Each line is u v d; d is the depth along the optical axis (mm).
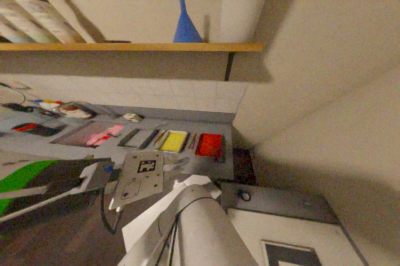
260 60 360
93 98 705
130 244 295
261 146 1146
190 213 163
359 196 365
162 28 309
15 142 631
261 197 468
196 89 518
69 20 317
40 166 100
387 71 344
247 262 94
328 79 396
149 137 633
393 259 285
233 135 1056
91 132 845
